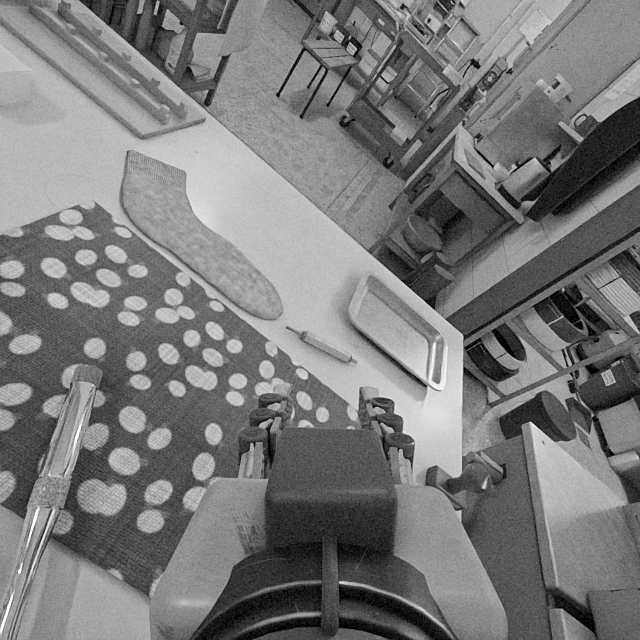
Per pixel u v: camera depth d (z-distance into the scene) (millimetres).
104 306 291
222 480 123
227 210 453
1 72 322
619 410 2852
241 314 373
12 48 391
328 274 504
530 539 551
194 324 331
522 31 5019
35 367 241
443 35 5298
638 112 1385
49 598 190
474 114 2675
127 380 270
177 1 1609
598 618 469
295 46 4003
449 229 2955
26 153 330
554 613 457
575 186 1540
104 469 232
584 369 3660
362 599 76
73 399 226
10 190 301
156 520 233
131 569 213
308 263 491
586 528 590
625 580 573
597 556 564
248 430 186
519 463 653
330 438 110
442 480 387
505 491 639
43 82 390
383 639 70
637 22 2035
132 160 395
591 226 1450
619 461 2675
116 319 291
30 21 420
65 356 255
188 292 346
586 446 2647
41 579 192
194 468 264
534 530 555
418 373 467
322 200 2367
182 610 81
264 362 353
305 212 561
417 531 102
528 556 537
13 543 193
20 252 276
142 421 261
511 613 506
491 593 85
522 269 1636
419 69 5405
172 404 280
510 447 691
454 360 578
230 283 377
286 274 451
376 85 4294
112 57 470
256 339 363
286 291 433
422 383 492
